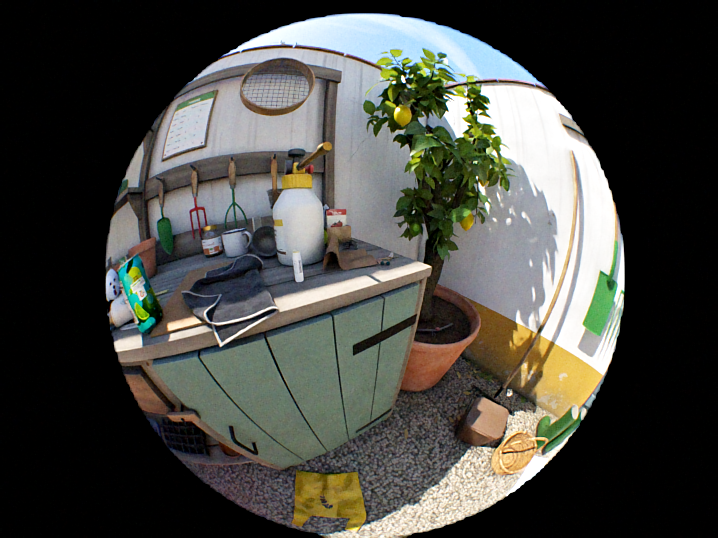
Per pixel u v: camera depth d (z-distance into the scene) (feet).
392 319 1.208
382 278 1.103
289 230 1.134
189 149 1.096
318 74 1.411
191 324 0.543
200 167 1.280
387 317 1.163
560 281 1.567
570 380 1.333
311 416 1.112
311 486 1.234
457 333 2.604
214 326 0.574
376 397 1.614
